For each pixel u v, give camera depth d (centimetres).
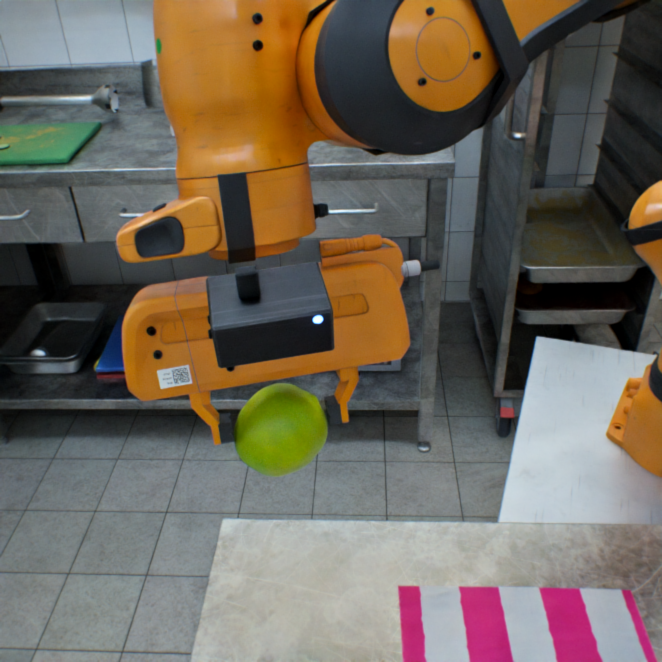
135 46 206.0
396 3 32.9
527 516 87.1
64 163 158.6
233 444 205.7
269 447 48.0
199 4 38.4
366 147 42.5
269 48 39.9
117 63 209.4
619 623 56.3
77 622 157.9
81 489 193.0
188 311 44.6
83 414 220.8
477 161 219.9
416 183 152.6
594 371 111.3
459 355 238.2
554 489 90.6
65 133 173.4
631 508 87.4
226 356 36.9
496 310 201.8
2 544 177.9
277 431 48.0
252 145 40.8
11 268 253.1
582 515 86.8
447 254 239.6
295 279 38.2
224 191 40.7
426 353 178.7
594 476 92.2
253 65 39.5
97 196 159.0
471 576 60.8
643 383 94.9
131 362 45.2
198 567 169.1
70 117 190.9
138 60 208.3
